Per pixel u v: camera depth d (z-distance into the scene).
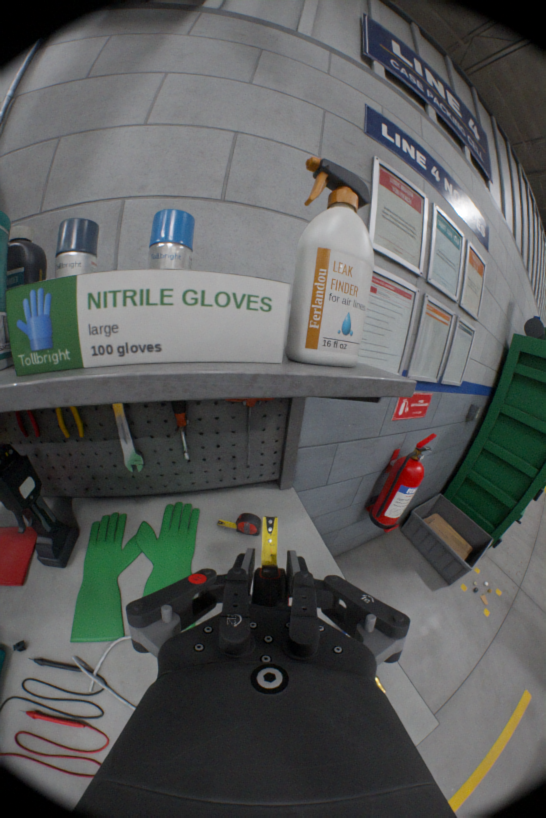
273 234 0.326
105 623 0.170
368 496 0.921
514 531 1.166
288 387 0.149
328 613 0.086
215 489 0.547
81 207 0.158
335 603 0.090
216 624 0.057
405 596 0.874
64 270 0.138
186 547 0.362
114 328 0.108
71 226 0.115
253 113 0.156
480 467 1.197
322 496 0.763
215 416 0.421
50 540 0.216
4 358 0.104
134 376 0.106
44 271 0.139
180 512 0.445
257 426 0.470
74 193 0.134
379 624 0.059
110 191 0.168
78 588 0.200
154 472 0.421
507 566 0.867
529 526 1.165
